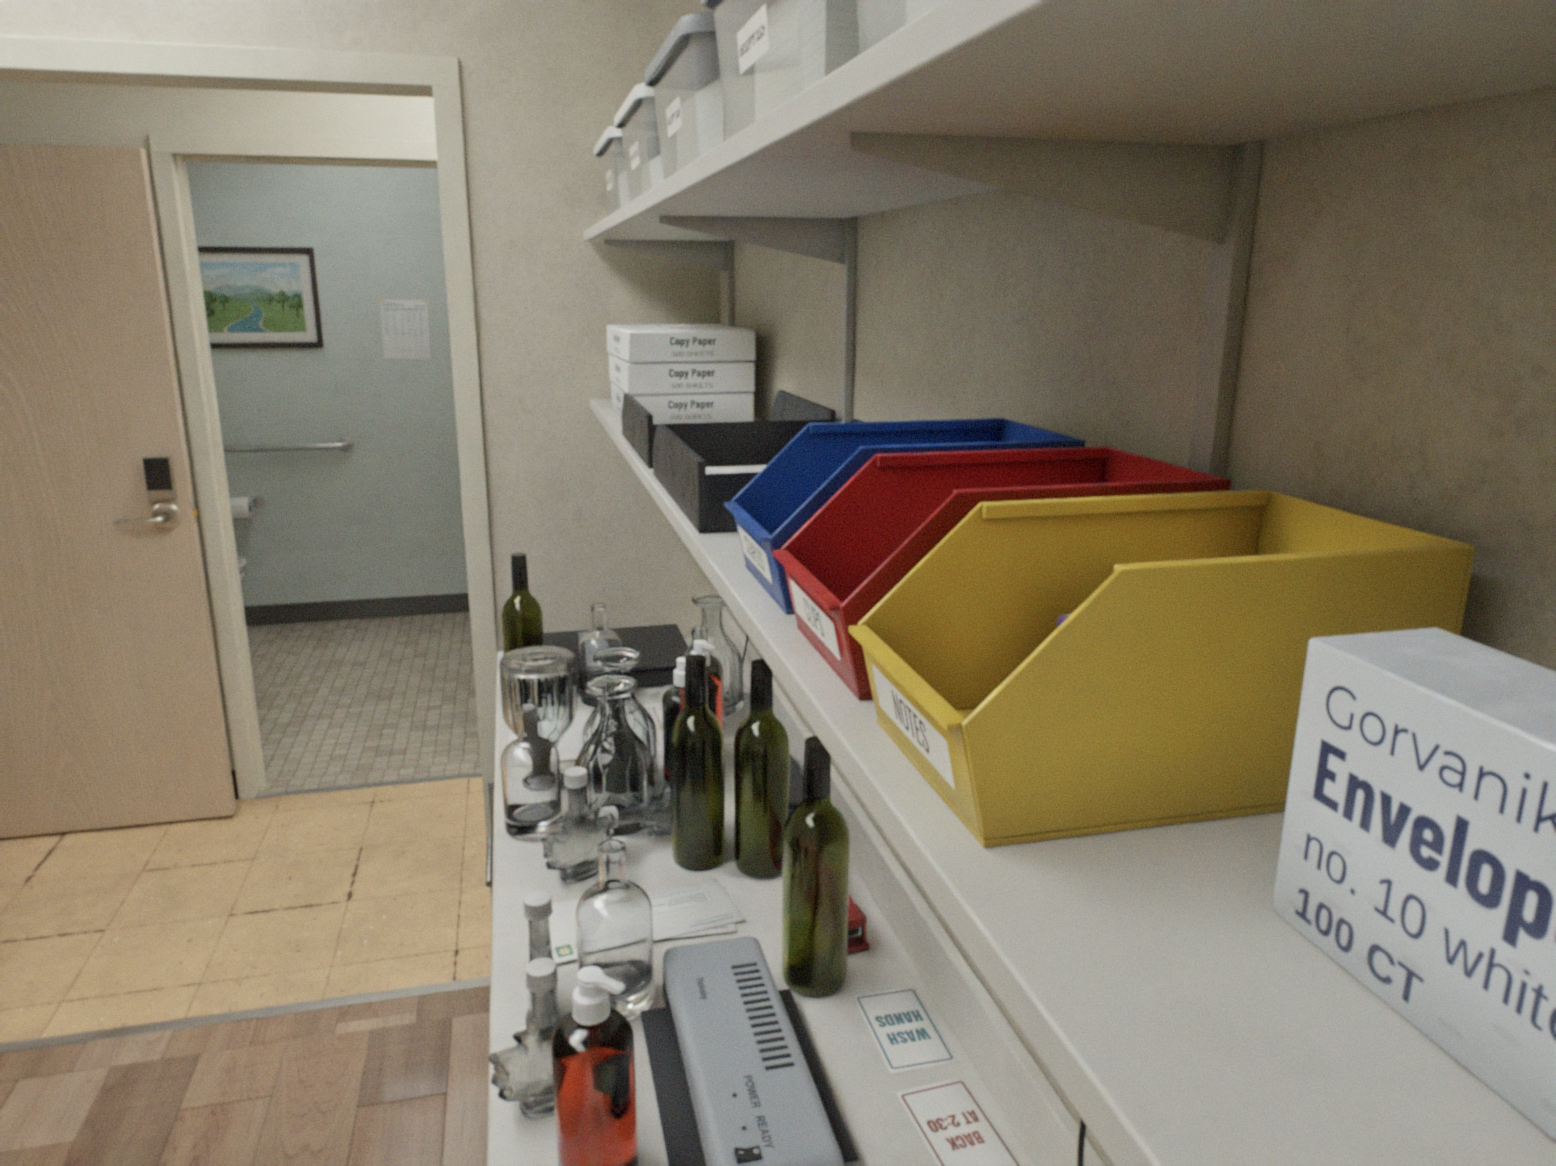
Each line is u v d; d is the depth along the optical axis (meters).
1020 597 0.585
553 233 2.148
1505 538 0.492
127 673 3.282
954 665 0.586
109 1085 2.316
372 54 1.986
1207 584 0.448
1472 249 0.500
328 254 5.078
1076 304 0.849
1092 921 0.404
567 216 2.146
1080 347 0.847
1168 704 0.459
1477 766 0.317
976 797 0.449
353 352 5.211
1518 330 0.480
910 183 0.885
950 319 1.092
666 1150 0.960
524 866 1.472
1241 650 0.461
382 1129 2.198
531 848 1.518
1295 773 0.393
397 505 5.439
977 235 1.019
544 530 2.294
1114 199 0.629
